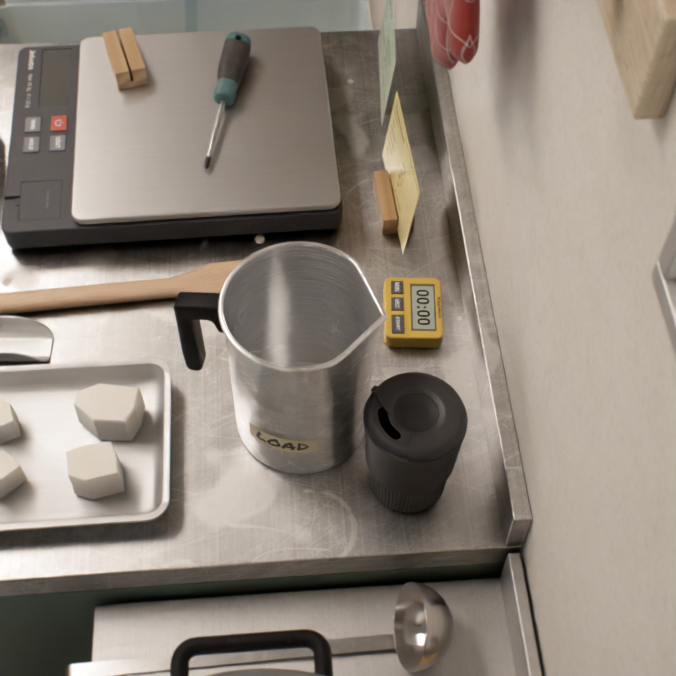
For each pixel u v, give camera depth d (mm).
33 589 1044
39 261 1233
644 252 656
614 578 756
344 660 1044
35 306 1184
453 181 1227
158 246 1247
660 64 576
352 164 1321
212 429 1115
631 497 708
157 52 1357
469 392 1142
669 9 557
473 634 1060
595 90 737
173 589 1071
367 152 1332
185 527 1054
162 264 1233
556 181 850
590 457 798
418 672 1039
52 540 1046
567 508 873
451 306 1204
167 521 1058
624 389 710
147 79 1320
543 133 882
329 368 936
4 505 1064
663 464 644
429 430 967
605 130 719
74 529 1052
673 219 606
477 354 1132
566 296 839
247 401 1008
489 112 1093
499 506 1060
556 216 856
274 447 1048
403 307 1176
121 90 1319
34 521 1030
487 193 1126
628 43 610
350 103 1379
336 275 1022
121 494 1072
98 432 1090
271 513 1063
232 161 1257
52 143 1284
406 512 1061
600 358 759
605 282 738
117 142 1271
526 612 1010
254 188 1234
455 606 1075
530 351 971
